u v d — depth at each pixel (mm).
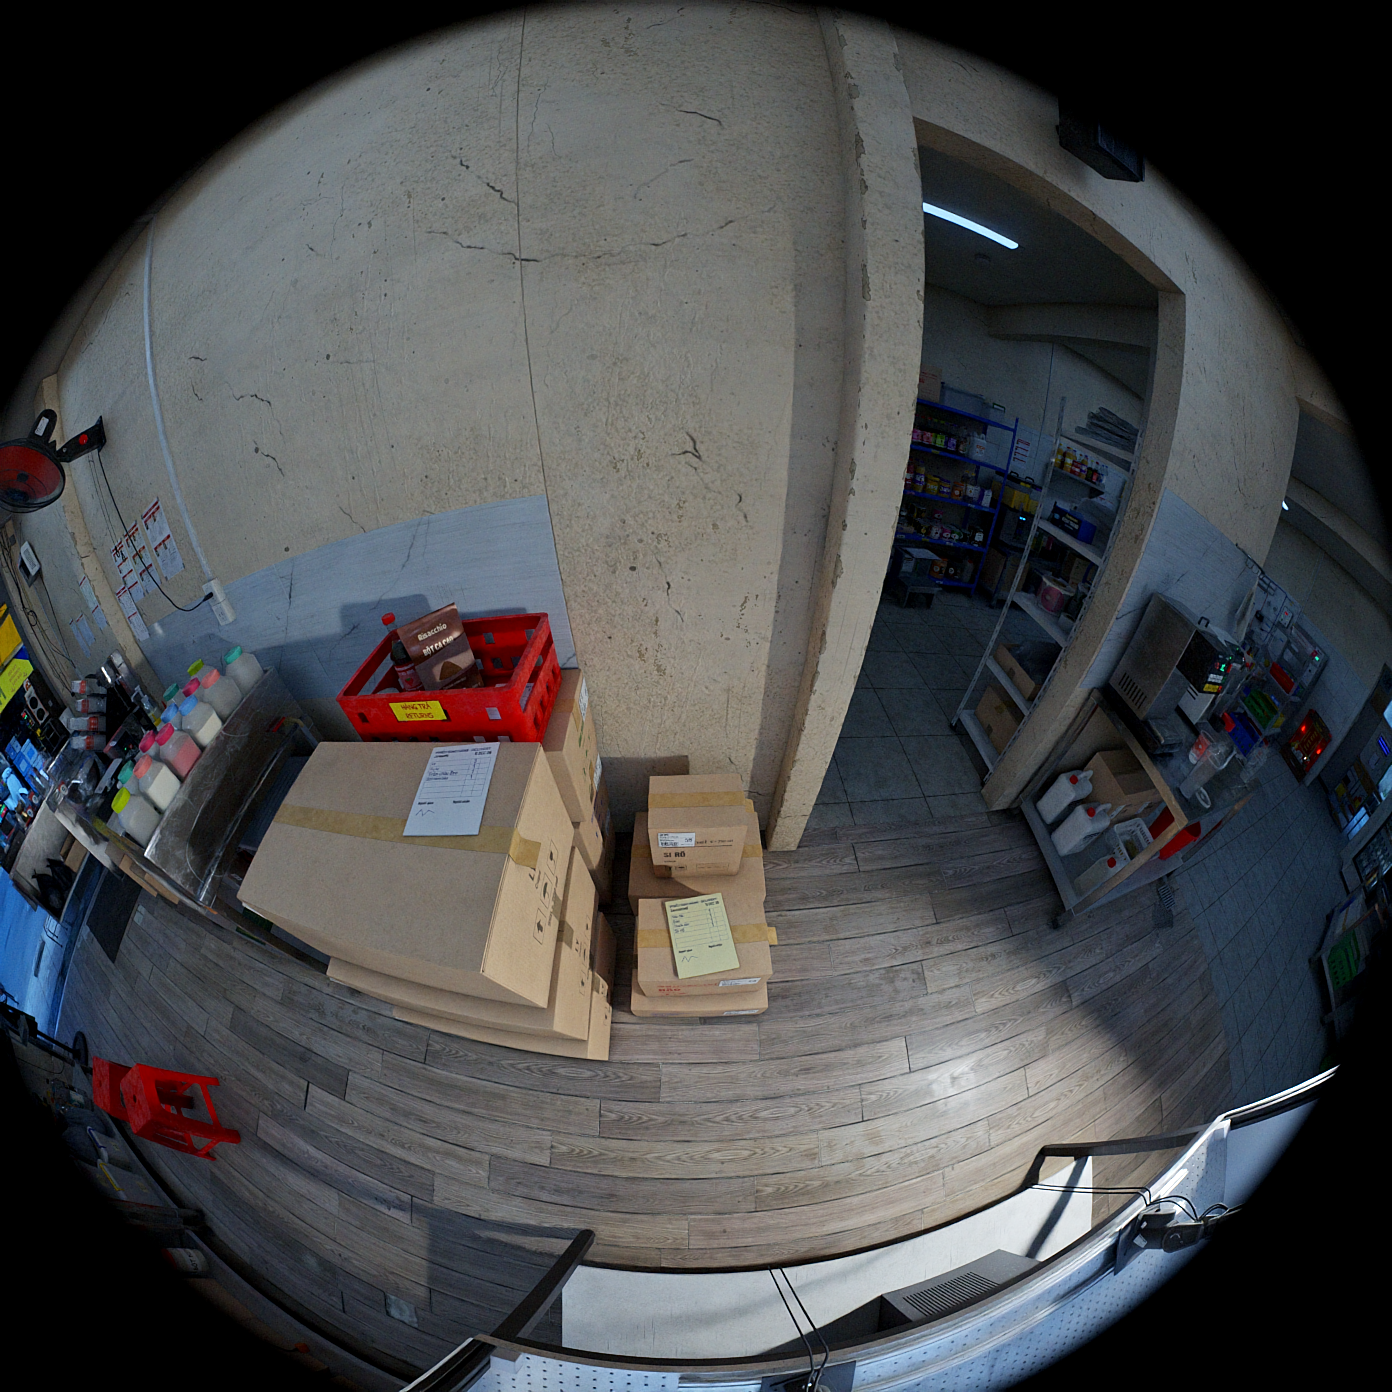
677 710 1208
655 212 353
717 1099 945
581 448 708
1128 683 905
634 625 1010
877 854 1547
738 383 614
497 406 629
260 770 865
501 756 740
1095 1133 474
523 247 387
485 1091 929
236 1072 673
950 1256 293
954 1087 842
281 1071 771
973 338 1904
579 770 1006
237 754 776
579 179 282
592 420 668
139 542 574
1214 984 591
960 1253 289
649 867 1332
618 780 1438
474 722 781
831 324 507
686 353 574
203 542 681
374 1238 386
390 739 825
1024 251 650
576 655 1075
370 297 389
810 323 512
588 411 654
